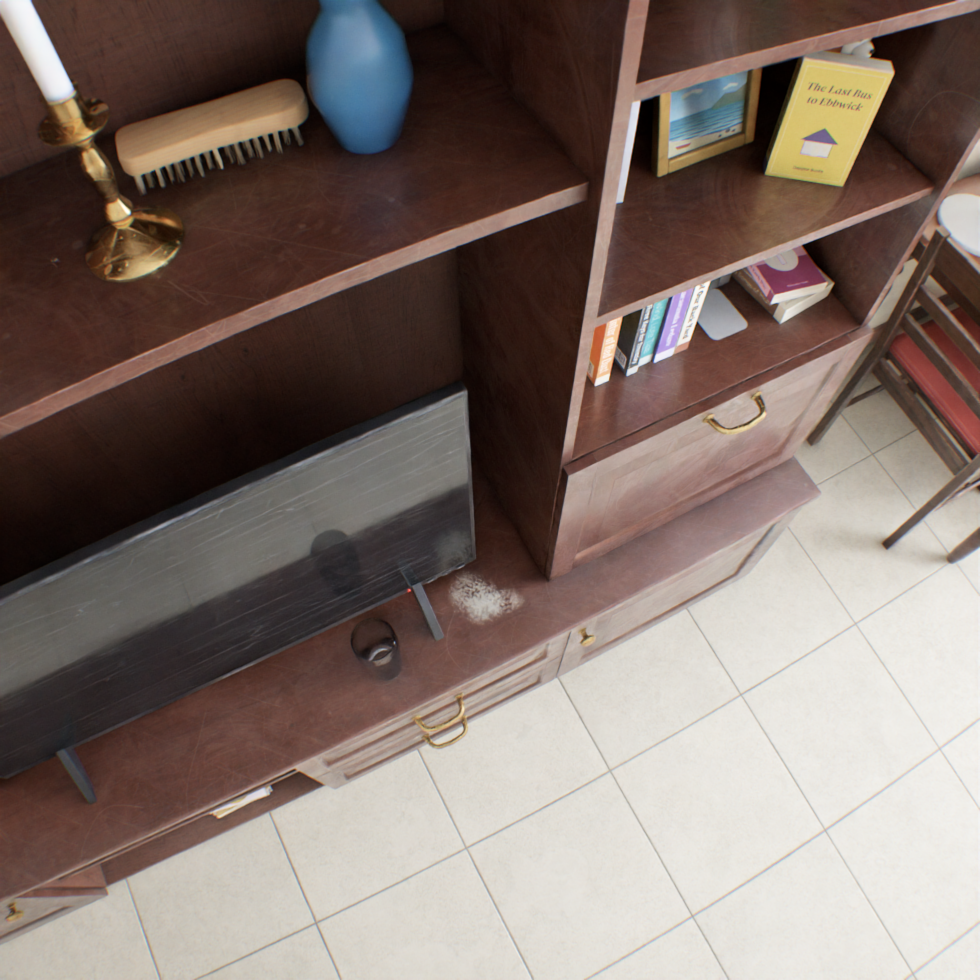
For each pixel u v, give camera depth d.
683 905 1.720
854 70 0.812
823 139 0.903
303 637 1.371
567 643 1.618
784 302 1.211
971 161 1.765
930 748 1.873
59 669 1.034
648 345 1.151
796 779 1.849
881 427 2.316
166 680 1.241
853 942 1.668
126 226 0.617
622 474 1.213
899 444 2.288
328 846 1.786
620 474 1.210
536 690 1.961
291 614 1.263
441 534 1.285
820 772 1.855
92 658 1.056
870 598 2.064
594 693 1.957
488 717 1.930
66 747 1.273
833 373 1.304
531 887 1.745
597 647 1.830
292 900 1.728
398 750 1.733
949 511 2.183
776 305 1.218
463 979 1.651
